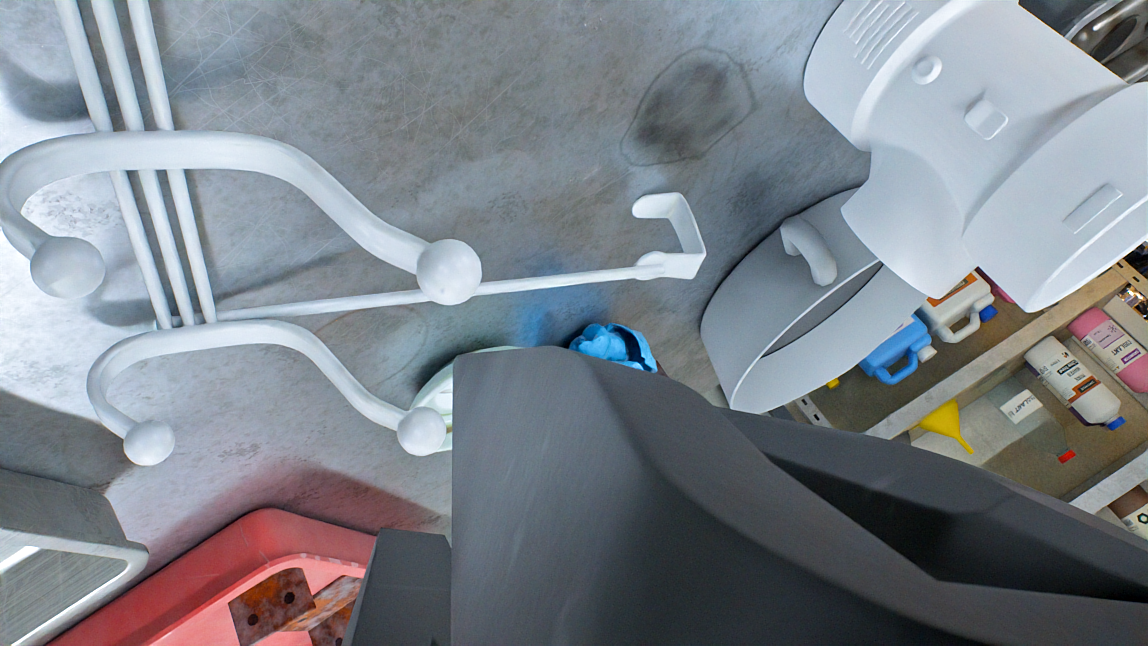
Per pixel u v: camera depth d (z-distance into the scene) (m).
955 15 0.337
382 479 0.507
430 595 0.097
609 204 0.392
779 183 0.473
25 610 0.350
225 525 0.445
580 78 0.310
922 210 0.349
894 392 2.309
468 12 0.257
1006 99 0.318
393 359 0.400
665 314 0.538
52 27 0.195
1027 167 0.306
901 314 0.636
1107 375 2.185
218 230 0.274
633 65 0.320
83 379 0.296
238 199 0.268
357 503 0.516
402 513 0.571
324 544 0.477
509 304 0.418
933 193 0.346
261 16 0.221
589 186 0.371
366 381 0.403
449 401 0.451
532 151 0.329
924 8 0.338
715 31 0.331
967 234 0.339
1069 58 0.319
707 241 0.483
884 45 0.346
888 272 0.631
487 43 0.272
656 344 0.573
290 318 0.332
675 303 0.532
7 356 0.268
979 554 0.052
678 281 0.507
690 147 0.391
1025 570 0.051
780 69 0.378
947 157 0.337
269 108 0.246
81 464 0.335
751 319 0.513
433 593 0.098
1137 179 0.284
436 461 0.530
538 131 0.321
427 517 0.605
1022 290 0.325
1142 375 1.849
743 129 0.403
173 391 0.329
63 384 0.292
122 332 0.288
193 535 0.434
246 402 0.362
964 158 0.330
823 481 0.059
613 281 0.460
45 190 0.228
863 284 0.647
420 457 0.511
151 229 0.258
